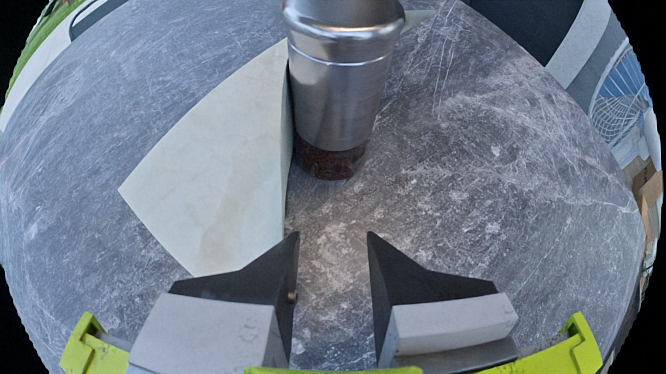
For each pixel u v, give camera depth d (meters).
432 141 0.247
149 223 0.203
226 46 0.296
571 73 0.549
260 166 0.228
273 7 0.335
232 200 0.215
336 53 0.111
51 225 0.193
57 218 0.197
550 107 0.285
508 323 0.061
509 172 0.237
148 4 0.366
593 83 0.497
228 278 0.086
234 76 0.269
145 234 0.200
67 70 0.300
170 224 0.204
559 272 0.195
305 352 0.171
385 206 0.219
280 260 0.101
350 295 0.190
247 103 0.256
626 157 0.474
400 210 0.218
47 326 0.143
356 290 0.191
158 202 0.211
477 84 0.286
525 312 0.182
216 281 0.083
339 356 0.171
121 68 0.287
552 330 0.172
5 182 0.205
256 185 0.221
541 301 0.185
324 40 0.105
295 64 0.131
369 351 0.173
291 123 0.194
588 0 0.319
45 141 0.238
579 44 0.463
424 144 0.245
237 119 0.248
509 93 0.285
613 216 0.221
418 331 0.063
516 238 0.210
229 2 0.345
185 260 0.193
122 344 0.065
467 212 0.219
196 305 0.070
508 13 0.735
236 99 0.257
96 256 0.187
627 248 0.201
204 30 0.313
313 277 0.194
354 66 0.119
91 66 0.296
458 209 0.220
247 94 0.259
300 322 0.180
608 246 0.204
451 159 0.240
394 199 0.221
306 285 0.192
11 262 0.157
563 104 0.292
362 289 0.192
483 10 0.819
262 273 0.091
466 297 0.074
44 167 0.221
